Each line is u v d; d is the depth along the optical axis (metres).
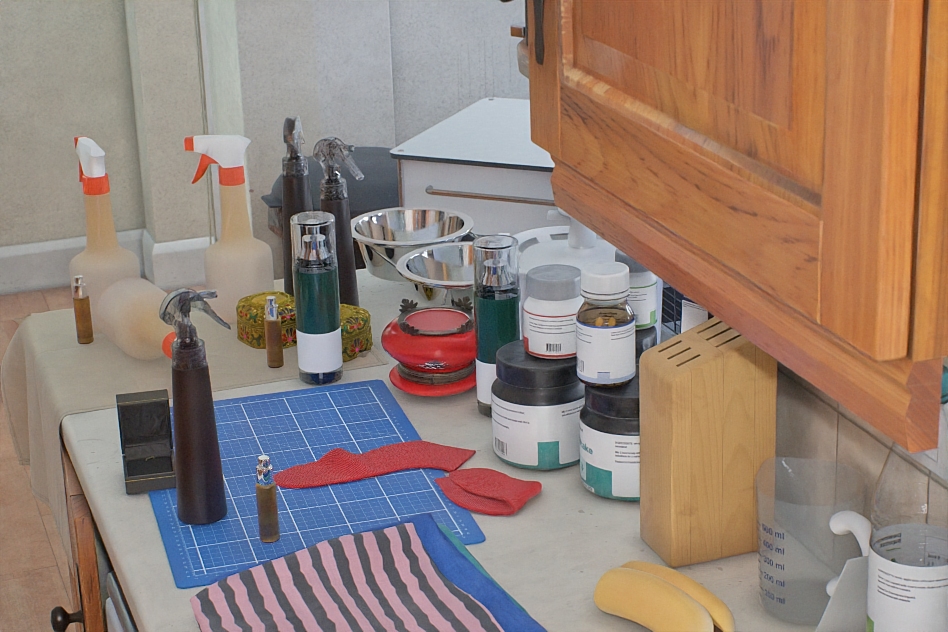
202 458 1.914
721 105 1.157
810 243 1.069
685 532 1.809
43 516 4.106
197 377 1.890
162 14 5.250
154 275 5.453
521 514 1.940
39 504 4.163
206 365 1.898
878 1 0.965
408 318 2.251
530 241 2.345
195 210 5.451
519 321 2.146
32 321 2.528
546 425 2.014
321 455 2.088
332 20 4.082
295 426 2.166
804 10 1.046
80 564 2.087
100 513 1.987
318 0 4.059
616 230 1.379
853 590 1.603
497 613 1.677
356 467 2.036
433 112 4.264
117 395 2.051
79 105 5.413
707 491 1.803
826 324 1.064
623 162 1.303
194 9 4.273
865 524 1.649
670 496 1.794
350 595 1.722
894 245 1.000
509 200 3.330
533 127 1.457
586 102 1.350
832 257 1.047
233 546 1.889
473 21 4.230
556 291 1.998
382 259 2.533
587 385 1.957
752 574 1.803
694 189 1.202
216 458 1.926
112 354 2.404
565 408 2.013
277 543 1.892
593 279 1.913
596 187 1.402
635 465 1.938
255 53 4.049
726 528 1.823
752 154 1.140
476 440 2.118
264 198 3.952
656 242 1.316
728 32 1.131
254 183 4.136
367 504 1.969
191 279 5.493
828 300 1.058
